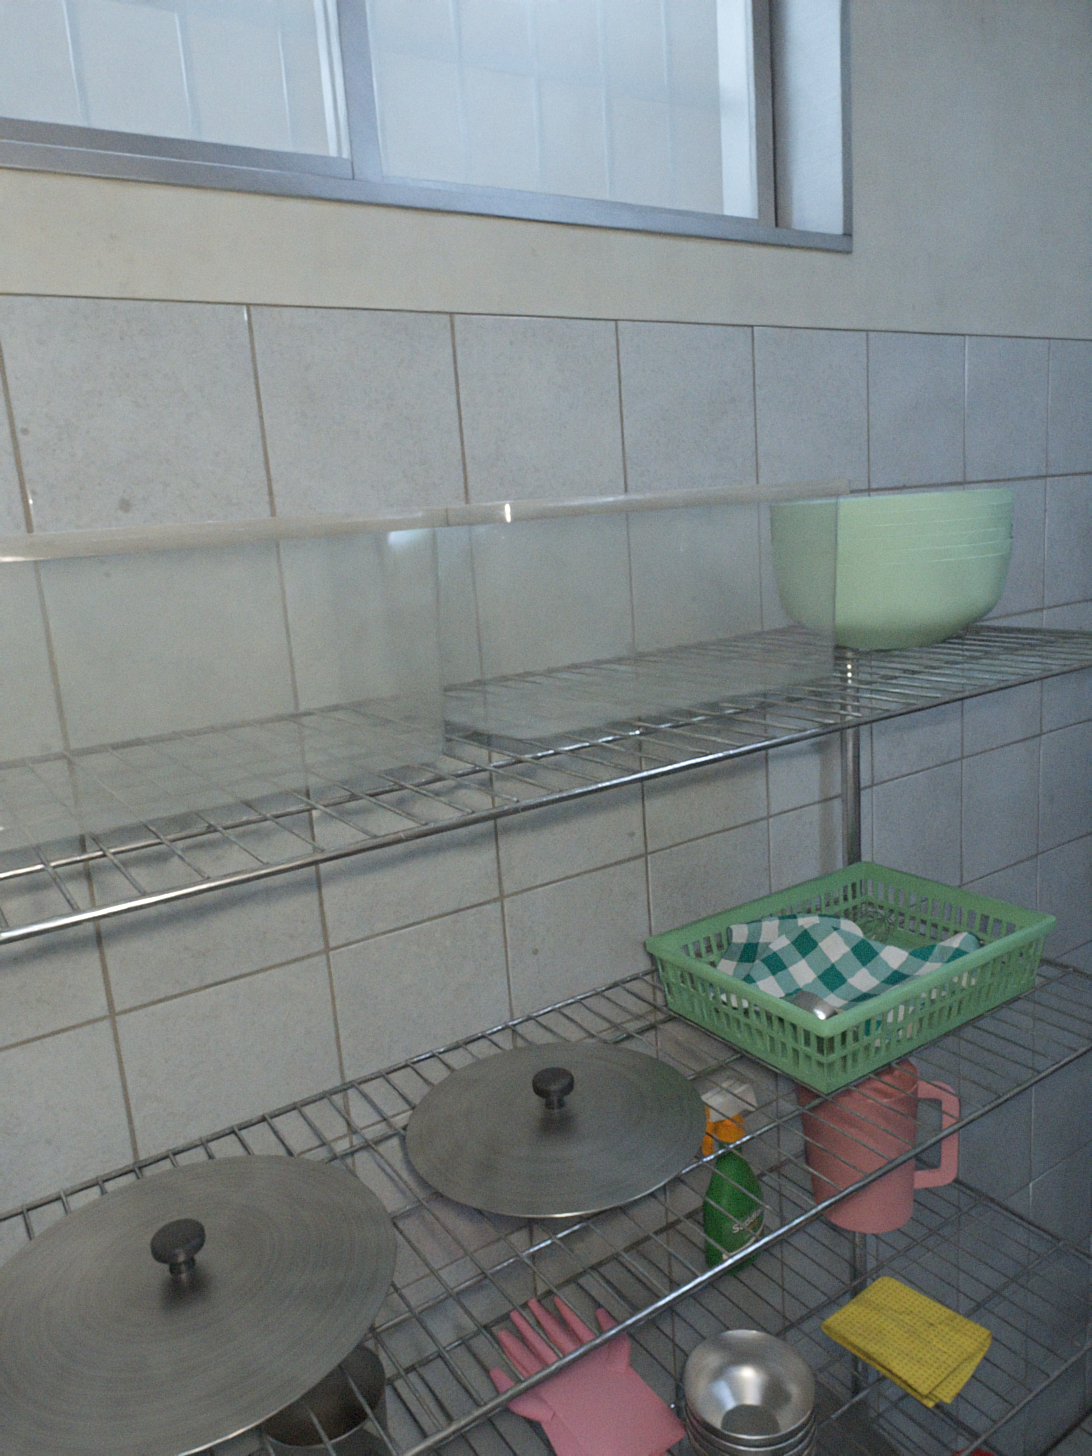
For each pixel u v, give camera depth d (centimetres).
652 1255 135.7
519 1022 115.1
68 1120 92.8
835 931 116.1
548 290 108.7
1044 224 152.9
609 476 116.0
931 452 145.6
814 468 133.4
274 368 94.3
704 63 129.7
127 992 94.2
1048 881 176.4
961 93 139.5
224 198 90.0
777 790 137.3
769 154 136.2
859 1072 98.4
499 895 115.2
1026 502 159.3
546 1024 121.1
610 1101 94.2
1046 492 162.0
